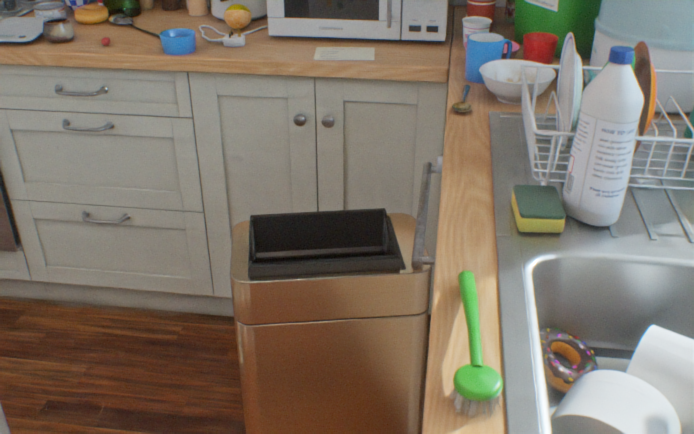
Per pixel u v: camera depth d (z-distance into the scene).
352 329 1.483
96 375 2.124
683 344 0.901
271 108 1.906
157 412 1.993
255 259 1.641
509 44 1.648
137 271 2.256
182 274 2.235
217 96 1.909
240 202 2.070
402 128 1.879
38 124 2.031
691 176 1.221
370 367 1.540
